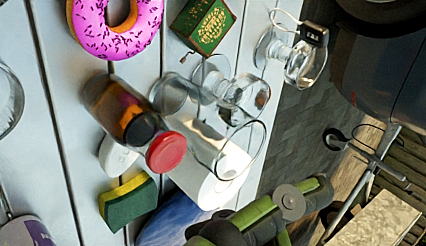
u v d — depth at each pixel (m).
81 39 0.341
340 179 4.296
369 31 1.816
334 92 2.788
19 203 0.427
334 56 1.905
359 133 3.832
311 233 4.738
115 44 0.363
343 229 3.119
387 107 1.757
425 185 4.447
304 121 2.689
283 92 2.239
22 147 0.391
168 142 0.331
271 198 0.154
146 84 0.465
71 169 0.454
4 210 0.418
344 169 4.184
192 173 0.511
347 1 1.708
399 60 1.612
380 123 4.209
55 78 0.375
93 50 0.353
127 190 0.527
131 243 0.634
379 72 1.703
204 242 0.137
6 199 0.414
